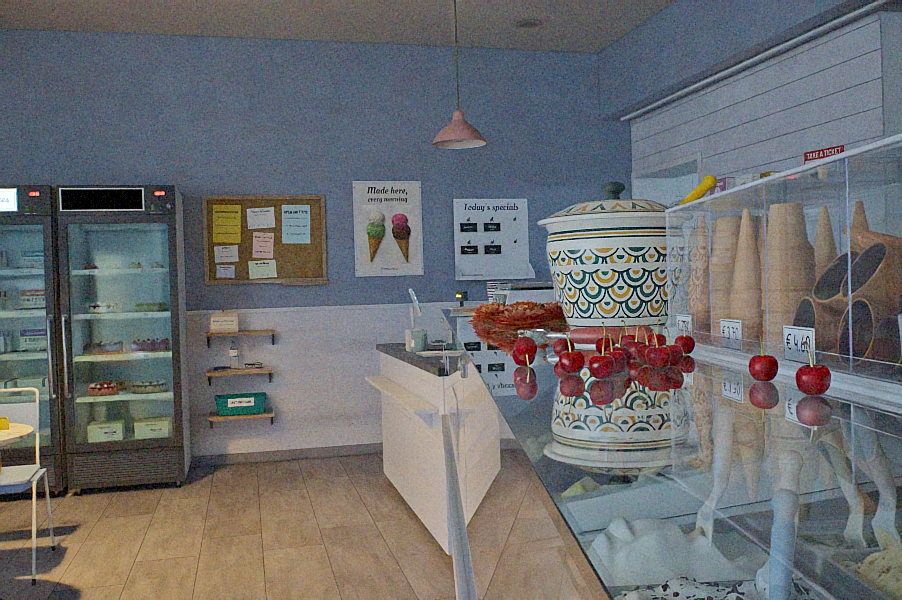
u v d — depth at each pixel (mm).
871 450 1139
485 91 6580
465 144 4723
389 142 6390
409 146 6429
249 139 6126
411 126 6432
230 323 5915
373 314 6362
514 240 6631
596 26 6108
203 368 6050
